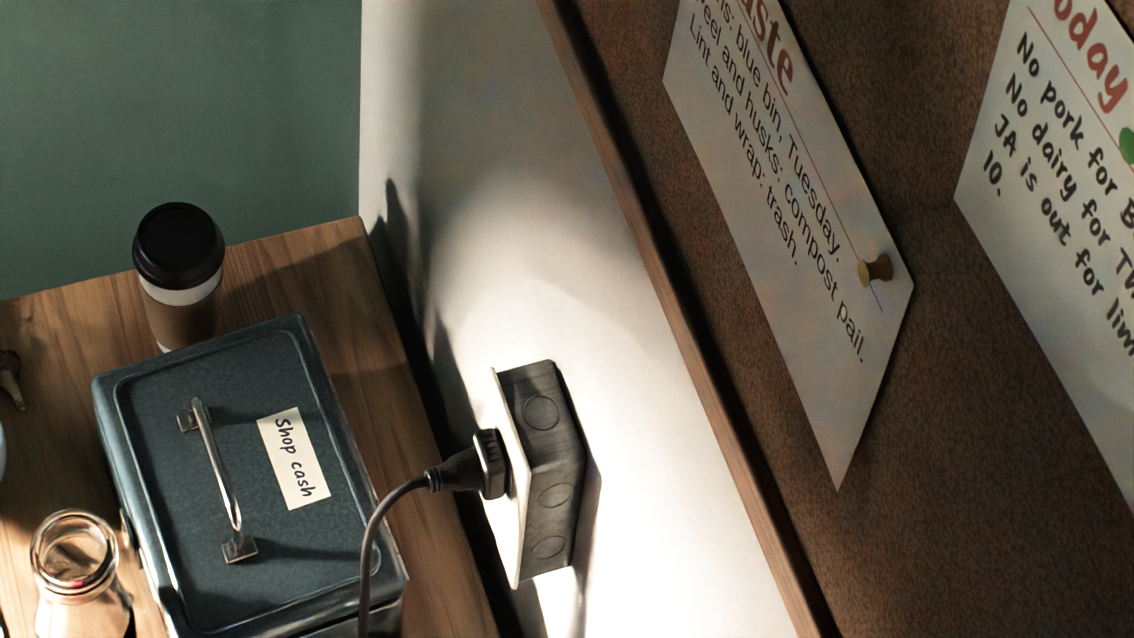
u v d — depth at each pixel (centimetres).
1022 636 72.5
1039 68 63.7
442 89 141.9
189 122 163.7
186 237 152.5
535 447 124.7
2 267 168.0
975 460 73.4
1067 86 62.4
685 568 111.2
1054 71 62.9
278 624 139.5
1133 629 65.2
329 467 146.3
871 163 76.8
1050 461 68.2
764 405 92.0
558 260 123.0
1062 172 63.6
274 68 162.8
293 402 148.9
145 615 147.7
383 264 172.6
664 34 95.0
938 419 75.6
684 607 112.7
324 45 162.9
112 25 153.8
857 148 77.7
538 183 123.9
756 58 84.7
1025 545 71.0
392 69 155.4
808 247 83.3
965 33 68.1
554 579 138.5
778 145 84.2
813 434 87.2
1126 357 62.1
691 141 93.3
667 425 109.4
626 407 115.7
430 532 153.4
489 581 157.4
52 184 163.3
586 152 113.7
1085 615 68.0
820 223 81.7
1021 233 66.6
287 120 167.4
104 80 157.4
